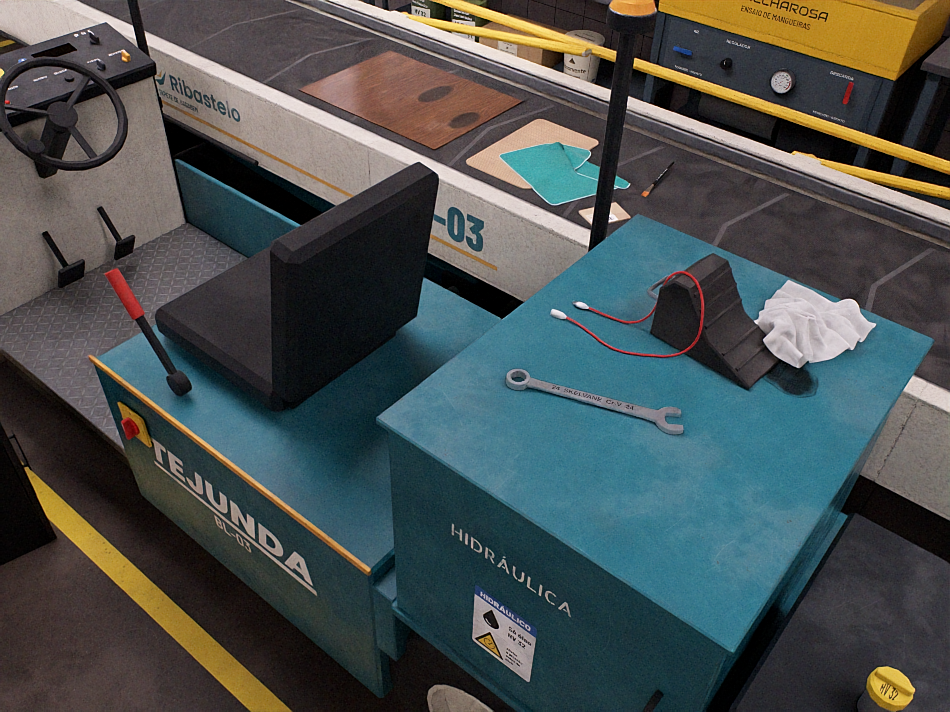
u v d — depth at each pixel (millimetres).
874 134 3626
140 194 3020
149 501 2502
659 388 1420
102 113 2769
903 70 3501
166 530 2681
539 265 2293
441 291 2417
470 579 1453
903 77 4042
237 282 2239
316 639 2164
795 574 1572
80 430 2979
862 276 2175
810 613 1337
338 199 2721
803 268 2193
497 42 4786
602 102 2772
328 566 1851
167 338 2233
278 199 4115
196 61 2880
